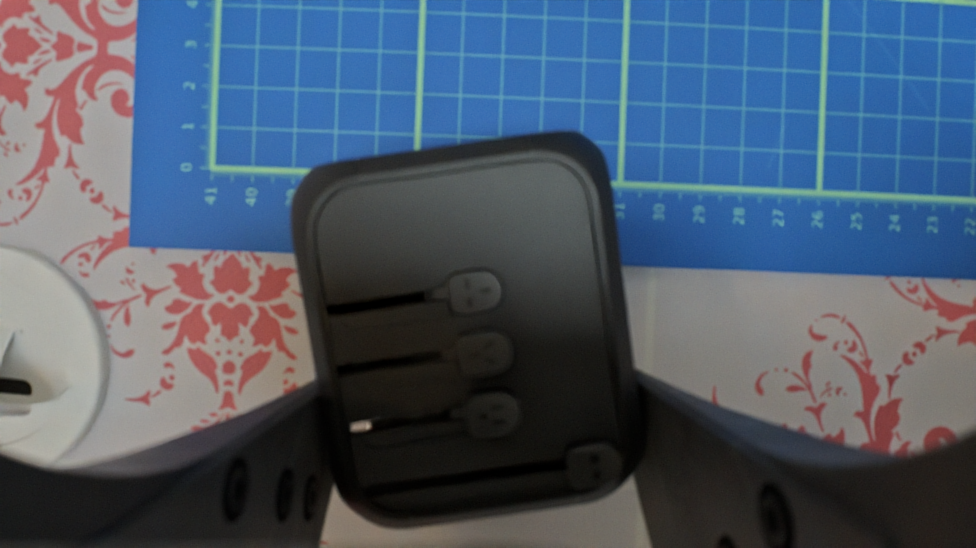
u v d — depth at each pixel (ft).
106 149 0.556
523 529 0.568
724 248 0.556
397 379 0.395
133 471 0.230
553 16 0.549
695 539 0.337
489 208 0.385
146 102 0.545
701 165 0.554
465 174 0.383
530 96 0.550
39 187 0.555
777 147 0.555
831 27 0.553
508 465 0.401
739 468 0.279
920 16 0.554
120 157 0.556
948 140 0.557
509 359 0.383
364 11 0.547
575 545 0.570
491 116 0.550
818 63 0.554
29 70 0.553
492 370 0.384
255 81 0.546
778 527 0.243
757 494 0.263
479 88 0.550
